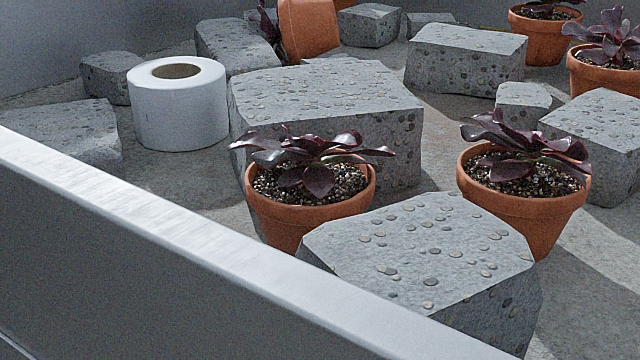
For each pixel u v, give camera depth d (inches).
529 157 28.59
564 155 30.25
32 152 11.93
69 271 11.71
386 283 19.69
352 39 57.83
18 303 13.96
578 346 24.88
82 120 38.29
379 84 36.19
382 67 38.83
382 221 22.82
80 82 50.13
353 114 32.45
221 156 39.03
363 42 57.37
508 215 27.45
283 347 8.56
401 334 7.68
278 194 27.67
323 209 26.07
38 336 14.03
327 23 49.72
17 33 46.02
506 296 20.49
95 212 10.24
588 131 33.92
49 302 12.88
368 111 32.79
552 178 28.87
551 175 29.01
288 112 32.36
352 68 38.50
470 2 63.36
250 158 32.03
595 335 25.41
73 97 47.40
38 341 14.16
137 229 9.72
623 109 36.66
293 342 8.38
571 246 30.73
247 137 28.68
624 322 26.07
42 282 12.68
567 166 27.95
